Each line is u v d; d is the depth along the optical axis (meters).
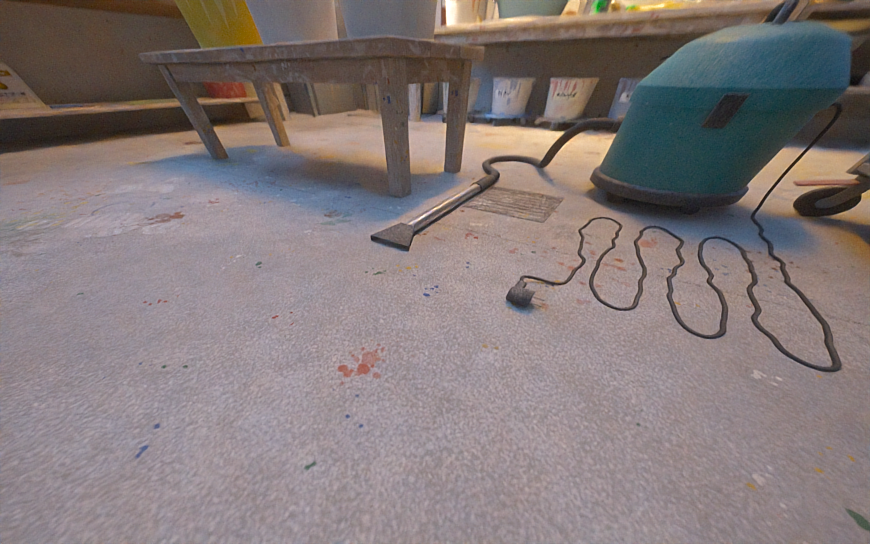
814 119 1.598
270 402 0.325
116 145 1.513
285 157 1.280
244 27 0.944
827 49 0.483
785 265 0.544
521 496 0.252
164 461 0.276
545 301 0.467
